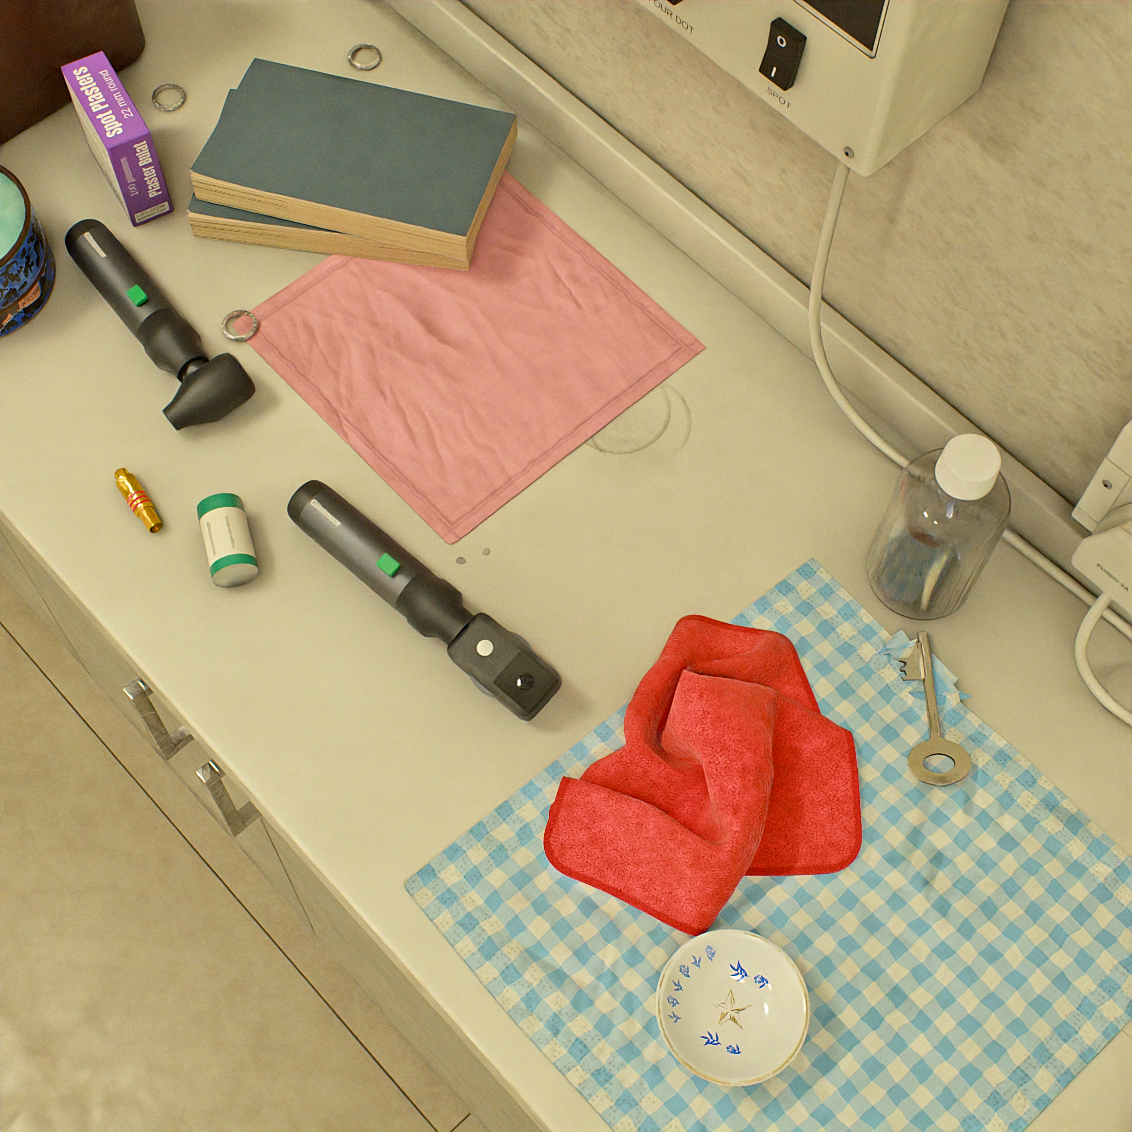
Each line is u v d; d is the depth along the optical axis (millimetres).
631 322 1017
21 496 952
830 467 973
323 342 1005
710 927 844
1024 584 940
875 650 916
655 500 960
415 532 947
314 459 968
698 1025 810
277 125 1029
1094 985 834
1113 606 926
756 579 937
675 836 831
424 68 1110
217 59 1110
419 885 851
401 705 897
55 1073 1536
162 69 1105
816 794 874
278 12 1131
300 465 966
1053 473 918
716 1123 799
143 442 971
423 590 895
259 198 1006
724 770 838
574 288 1028
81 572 930
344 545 912
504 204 1057
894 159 851
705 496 962
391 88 1049
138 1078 1536
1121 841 870
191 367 967
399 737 889
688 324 1018
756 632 918
